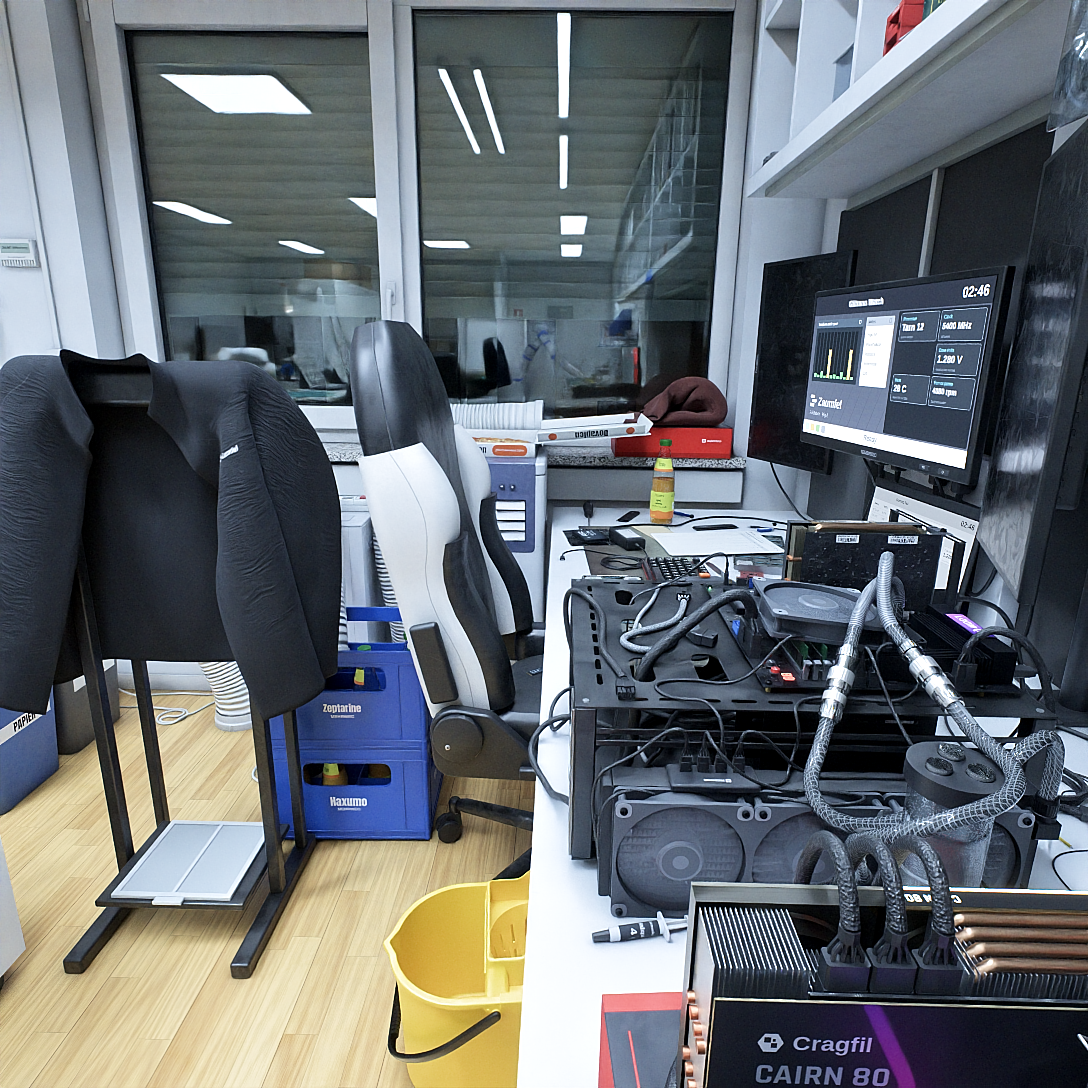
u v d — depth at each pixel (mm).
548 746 908
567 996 559
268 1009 1352
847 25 1475
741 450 2321
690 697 665
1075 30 677
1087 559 1035
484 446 1951
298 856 1706
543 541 1939
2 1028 1307
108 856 1747
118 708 2368
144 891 1474
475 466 1603
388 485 1239
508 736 1304
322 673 1461
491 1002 1089
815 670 681
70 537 1349
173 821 1689
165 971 1430
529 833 1851
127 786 2022
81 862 1725
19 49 2054
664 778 641
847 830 645
